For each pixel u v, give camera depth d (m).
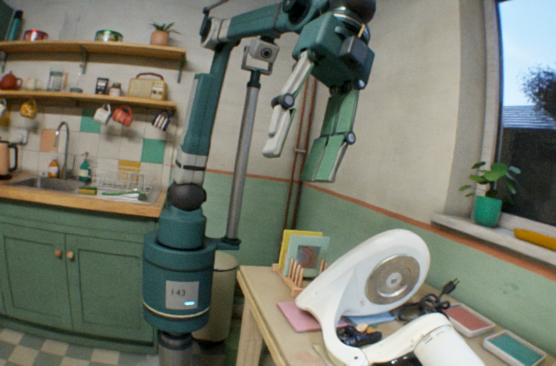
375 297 0.602
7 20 1.273
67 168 1.605
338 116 0.444
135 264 1.372
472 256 0.775
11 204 1.125
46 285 1.240
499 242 0.661
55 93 1.394
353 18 0.390
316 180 0.404
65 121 1.478
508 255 0.648
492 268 0.695
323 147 0.423
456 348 0.353
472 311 0.675
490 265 0.704
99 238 1.293
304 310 0.650
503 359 0.450
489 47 0.869
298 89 0.375
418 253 0.582
